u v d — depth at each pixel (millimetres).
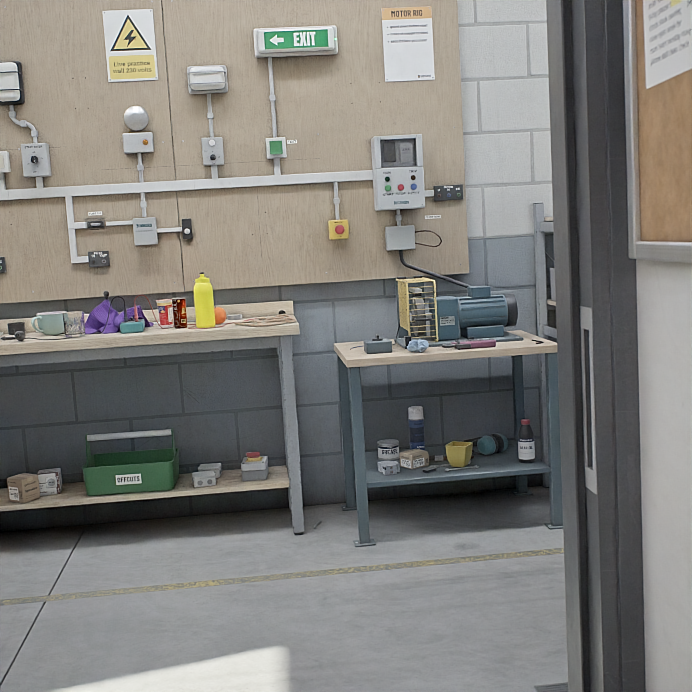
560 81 1331
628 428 1325
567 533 1488
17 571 3694
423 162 4171
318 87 4090
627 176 1251
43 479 3989
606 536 1349
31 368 4144
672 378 1212
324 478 4329
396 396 4320
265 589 3358
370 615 3081
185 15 4002
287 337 3827
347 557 3633
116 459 4168
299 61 4070
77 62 3980
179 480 4112
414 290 3969
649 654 1350
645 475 1319
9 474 4187
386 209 4071
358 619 3055
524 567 3422
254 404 4260
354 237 4178
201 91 4016
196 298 3821
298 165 4119
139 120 3993
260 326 3774
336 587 3337
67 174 4027
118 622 3145
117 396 4195
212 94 4049
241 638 2965
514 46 4195
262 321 3892
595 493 1346
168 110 4039
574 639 1491
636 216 1241
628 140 1240
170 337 3741
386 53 4098
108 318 3965
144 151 4020
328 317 4248
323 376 4276
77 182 4035
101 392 4186
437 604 3138
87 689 2687
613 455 1336
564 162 1338
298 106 4090
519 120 4234
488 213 4267
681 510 1213
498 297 3991
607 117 1274
